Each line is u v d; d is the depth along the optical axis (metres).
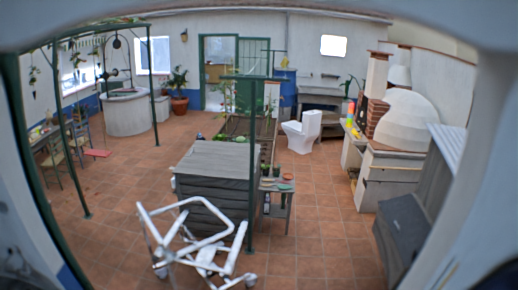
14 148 1.045
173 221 3.023
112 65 6.993
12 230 1.189
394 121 2.899
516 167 0.546
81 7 0.535
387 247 1.723
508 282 0.704
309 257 2.552
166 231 2.851
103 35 6.447
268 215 2.842
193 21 6.262
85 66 6.225
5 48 0.688
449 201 0.819
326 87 6.496
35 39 0.648
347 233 2.872
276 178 2.843
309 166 4.396
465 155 0.734
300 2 0.581
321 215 3.197
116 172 4.005
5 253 1.421
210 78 10.524
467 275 0.787
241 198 2.484
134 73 7.024
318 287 2.184
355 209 3.294
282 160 4.582
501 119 0.496
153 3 0.562
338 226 2.994
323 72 6.403
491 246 0.698
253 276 2.168
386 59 2.948
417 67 3.887
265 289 2.183
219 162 2.644
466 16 0.414
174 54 6.678
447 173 1.477
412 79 4.121
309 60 6.329
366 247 2.636
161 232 2.828
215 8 5.745
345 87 6.217
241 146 3.015
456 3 0.408
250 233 2.511
